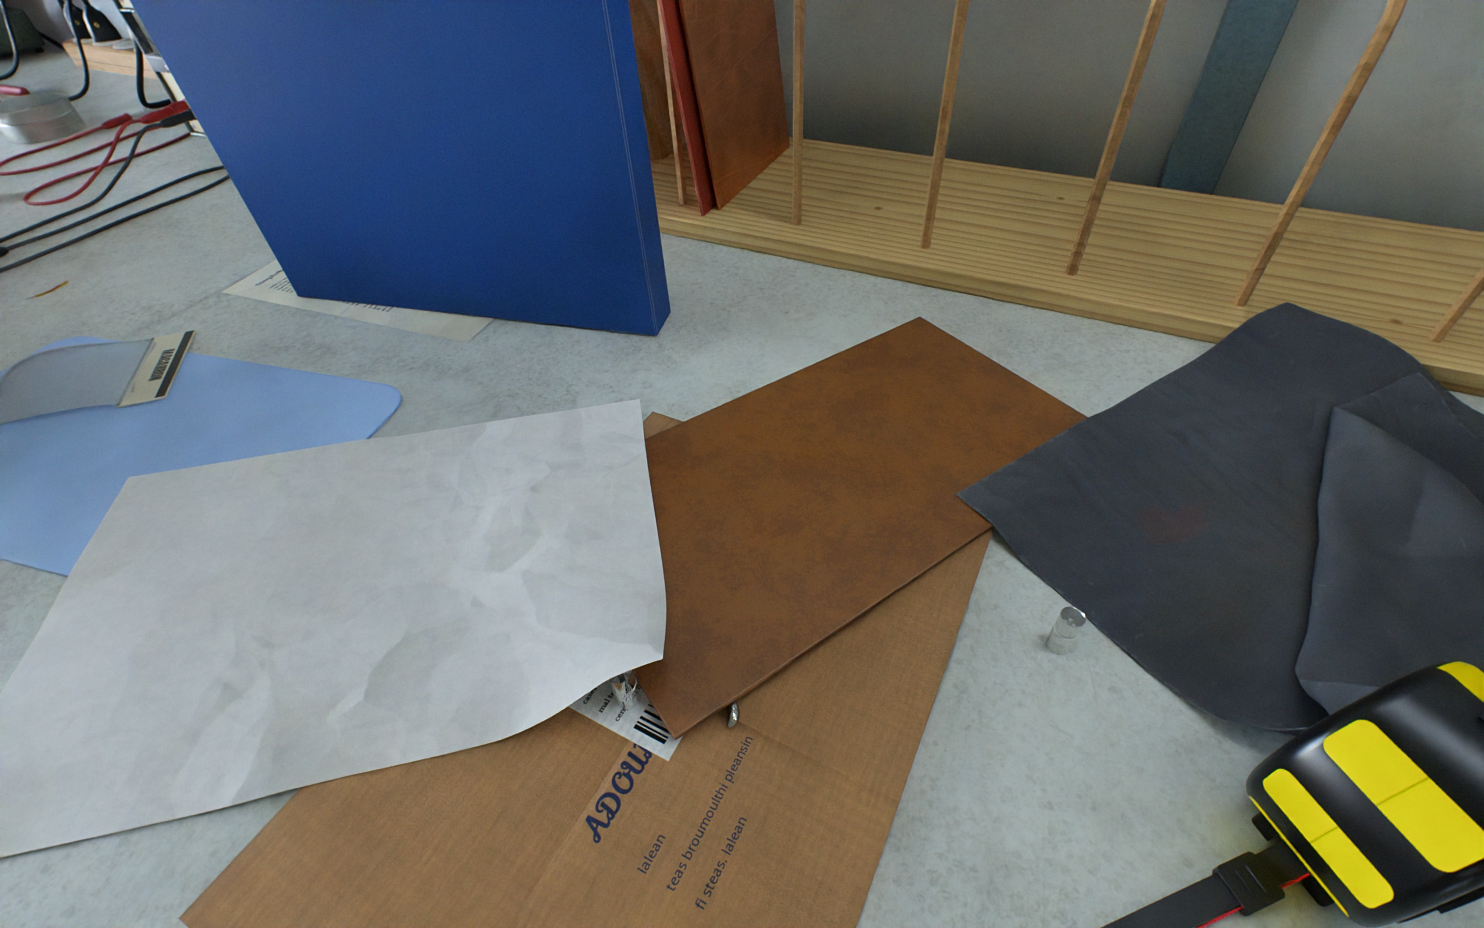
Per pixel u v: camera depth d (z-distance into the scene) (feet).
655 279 1.509
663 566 1.065
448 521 1.188
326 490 1.246
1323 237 1.708
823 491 1.180
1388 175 1.826
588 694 0.945
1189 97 1.899
